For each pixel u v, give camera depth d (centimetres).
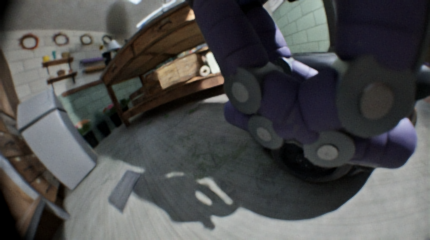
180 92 79.7
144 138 52.8
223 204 16.0
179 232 9.2
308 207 10.0
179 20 51.2
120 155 37.2
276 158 18.4
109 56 58.8
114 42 53.5
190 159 31.2
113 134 87.6
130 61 63.2
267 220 10.8
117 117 120.2
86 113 56.8
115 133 88.6
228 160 28.2
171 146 40.0
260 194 16.6
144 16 130.3
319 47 80.2
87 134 47.8
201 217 13.2
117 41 120.0
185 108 86.4
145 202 14.6
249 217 12.3
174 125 60.0
